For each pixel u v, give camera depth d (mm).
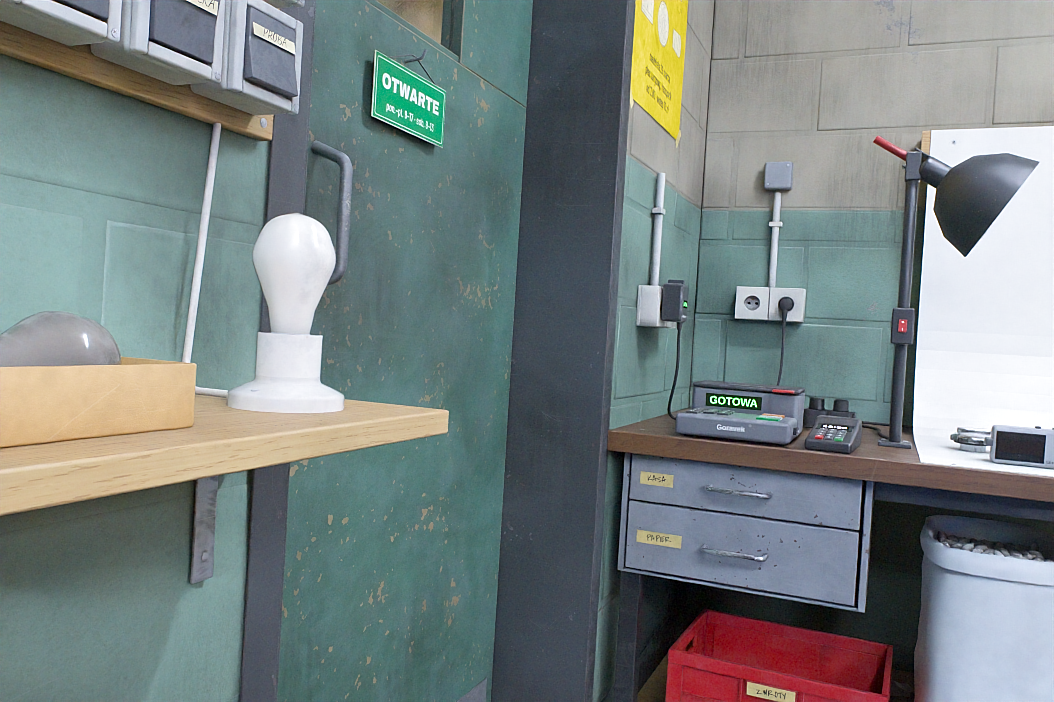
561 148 1642
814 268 2202
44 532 547
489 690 1673
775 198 2221
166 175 620
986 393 1935
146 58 540
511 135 1607
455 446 1475
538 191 1660
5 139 507
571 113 1634
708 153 2312
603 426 1613
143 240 605
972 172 1551
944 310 2011
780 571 1541
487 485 1606
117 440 402
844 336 2171
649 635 2072
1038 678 1423
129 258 594
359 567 1223
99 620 591
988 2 2049
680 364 2201
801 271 2214
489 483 1613
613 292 1618
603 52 1610
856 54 2167
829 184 2189
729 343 2285
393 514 1300
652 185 1844
